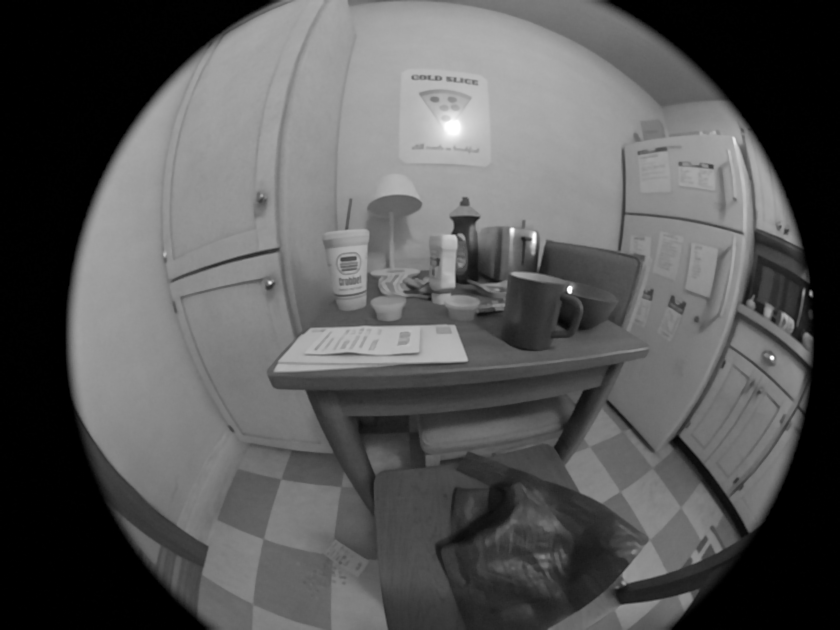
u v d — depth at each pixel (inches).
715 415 17.06
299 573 12.93
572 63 15.82
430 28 12.26
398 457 34.47
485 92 22.11
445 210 32.35
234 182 11.85
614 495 23.13
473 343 11.61
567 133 26.31
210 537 10.22
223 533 12.56
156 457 8.08
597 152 28.04
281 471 27.55
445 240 15.05
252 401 23.34
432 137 26.11
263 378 22.03
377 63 16.75
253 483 23.42
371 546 19.58
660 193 22.07
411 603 6.08
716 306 15.76
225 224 13.55
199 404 19.90
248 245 15.08
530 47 14.78
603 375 13.78
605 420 39.77
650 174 22.39
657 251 27.22
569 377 13.04
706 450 16.90
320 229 24.24
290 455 31.11
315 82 10.92
